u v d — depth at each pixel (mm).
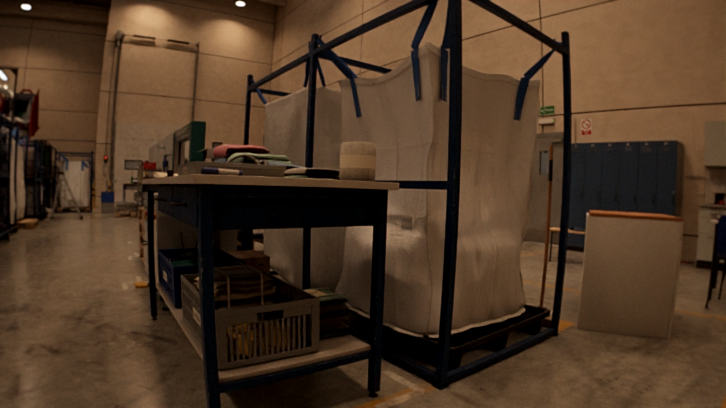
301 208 1392
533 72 2277
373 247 1590
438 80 1932
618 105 5978
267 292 1677
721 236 2690
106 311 2400
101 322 2187
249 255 2457
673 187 4925
